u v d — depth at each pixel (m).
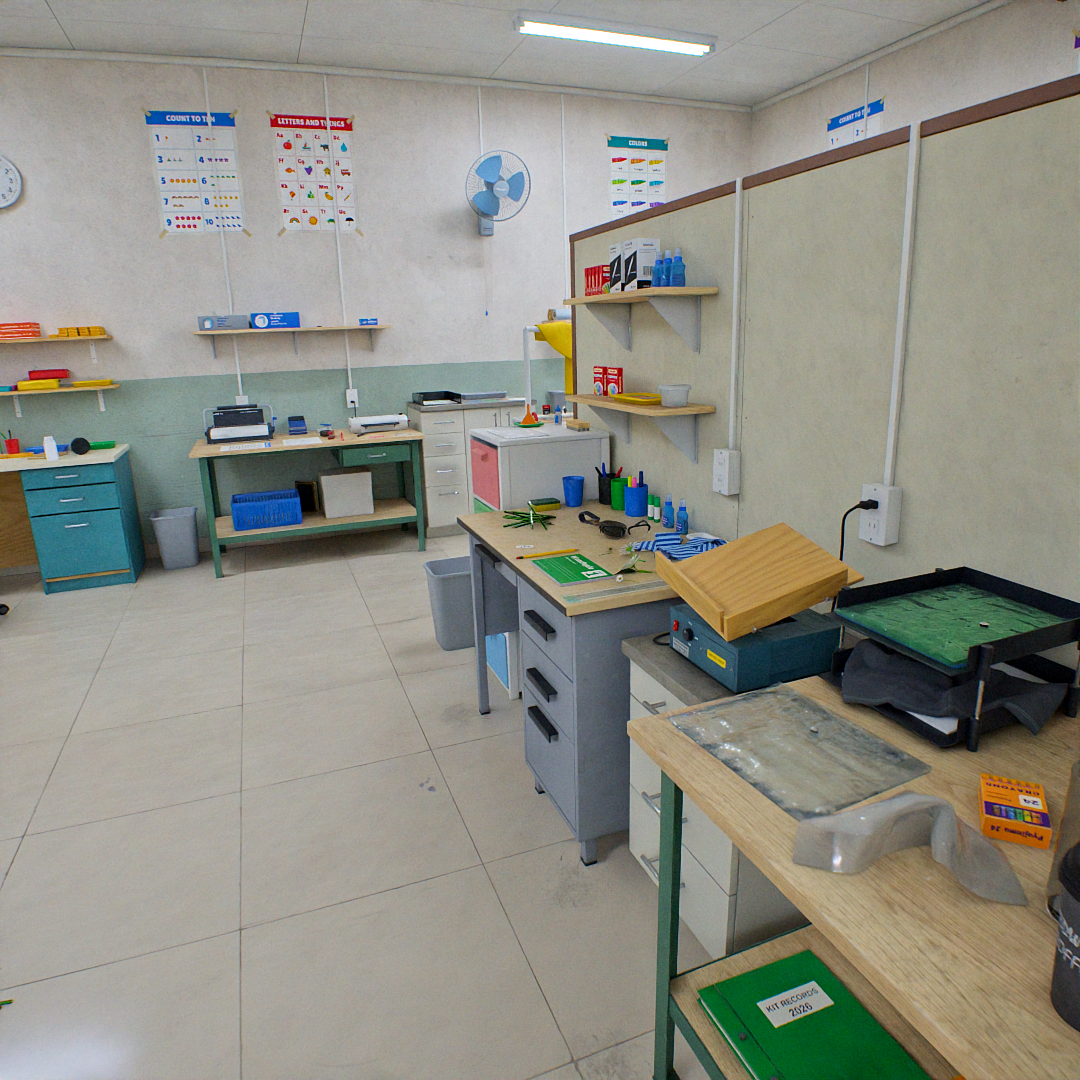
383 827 2.049
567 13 3.797
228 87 4.268
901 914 0.740
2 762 2.396
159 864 1.909
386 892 1.802
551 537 2.189
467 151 4.857
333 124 4.523
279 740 2.514
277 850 1.961
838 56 4.467
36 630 3.551
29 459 3.982
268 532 4.337
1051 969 0.662
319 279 4.712
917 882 0.783
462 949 1.624
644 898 1.760
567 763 1.838
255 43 4.014
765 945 1.316
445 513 4.929
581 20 3.847
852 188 1.493
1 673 3.076
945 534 1.391
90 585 4.165
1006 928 0.714
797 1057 1.079
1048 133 1.106
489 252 5.070
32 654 3.267
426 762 2.364
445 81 4.672
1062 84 1.070
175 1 3.443
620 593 1.702
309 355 4.799
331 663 3.112
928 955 0.688
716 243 1.953
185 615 3.707
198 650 3.276
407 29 3.931
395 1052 1.380
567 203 5.187
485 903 1.759
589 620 1.687
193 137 4.264
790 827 0.883
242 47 4.059
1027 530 1.231
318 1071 1.343
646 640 1.636
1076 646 1.172
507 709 2.689
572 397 2.481
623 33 4.001
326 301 4.759
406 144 4.708
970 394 1.302
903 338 1.416
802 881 0.794
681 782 1.000
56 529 3.998
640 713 1.646
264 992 1.517
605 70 4.672
